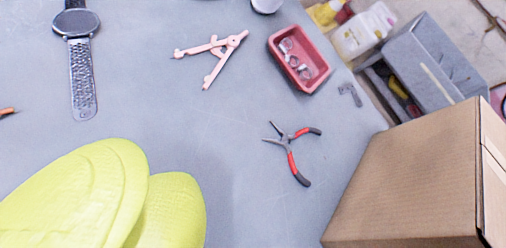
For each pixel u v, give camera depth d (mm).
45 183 189
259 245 331
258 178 377
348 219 373
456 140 363
